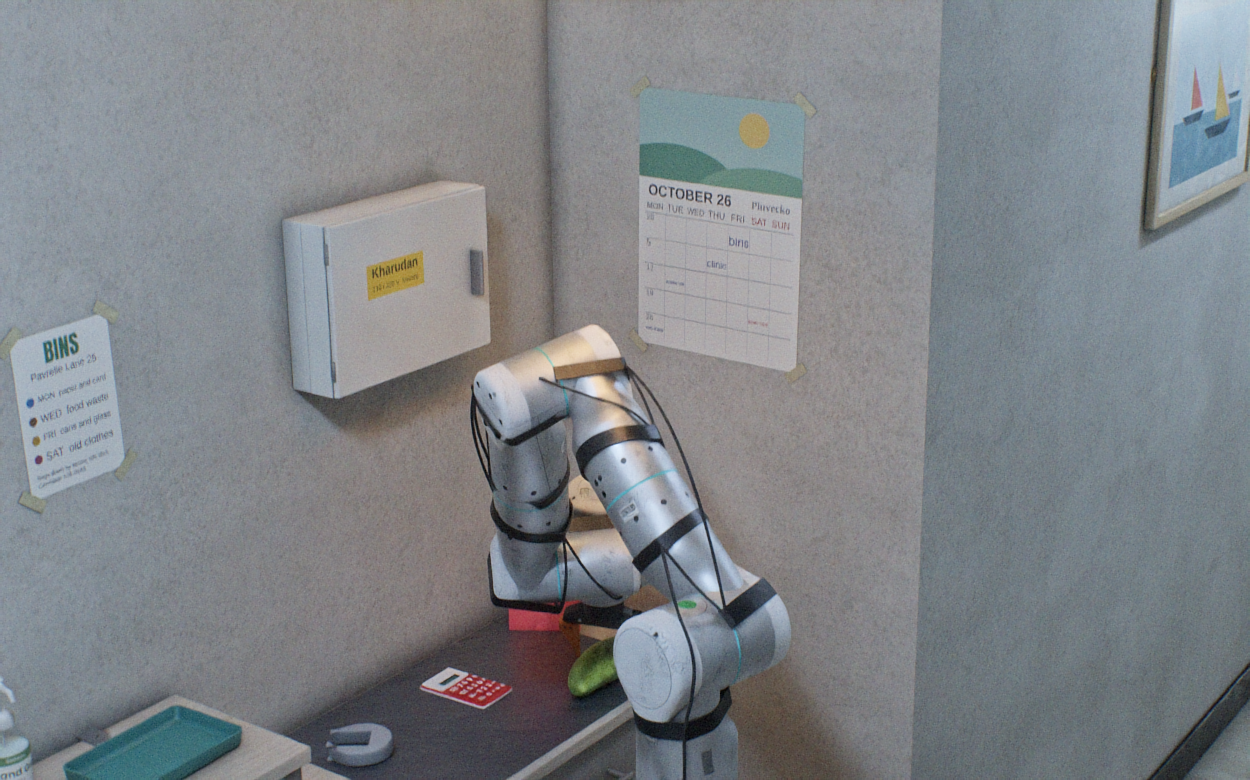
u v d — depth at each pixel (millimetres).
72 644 2378
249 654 2648
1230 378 3968
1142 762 3916
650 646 2120
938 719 2965
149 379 2409
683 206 2892
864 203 2699
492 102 2884
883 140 2655
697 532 2225
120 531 2412
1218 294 3798
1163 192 3382
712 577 2208
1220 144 3605
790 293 2815
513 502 2452
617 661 2173
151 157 2349
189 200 2413
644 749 2189
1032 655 3266
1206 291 3729
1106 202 3187
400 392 2821
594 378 2312
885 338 2736
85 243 2287
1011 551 3100
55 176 2234
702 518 2144
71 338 2293
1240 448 4122
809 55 2691
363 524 2803
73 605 2369
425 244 2672
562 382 2306
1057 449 3195
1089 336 3230
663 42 2838
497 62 2877
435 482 2927
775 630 2200
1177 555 3871
